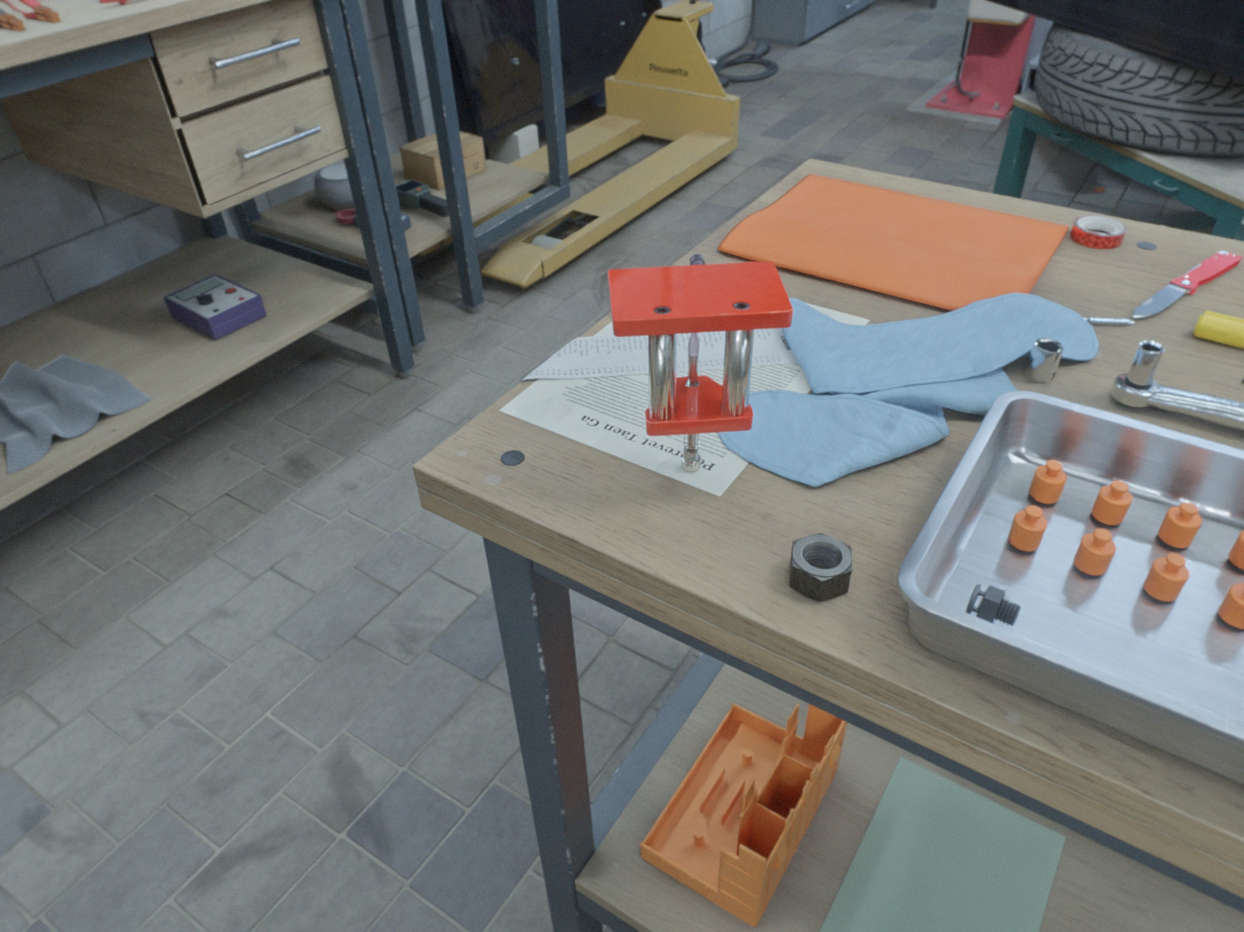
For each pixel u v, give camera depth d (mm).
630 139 3165
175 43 1397
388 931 1112
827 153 3128
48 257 1940
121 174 1609
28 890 1164
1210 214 1701
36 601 1563
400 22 2447
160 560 1635
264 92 1575
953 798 907
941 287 689
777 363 631
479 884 1155
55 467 1503
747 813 804
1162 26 1656
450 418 1955
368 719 1356
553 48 2215
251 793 1264
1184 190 1742
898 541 490
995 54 3340
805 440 557
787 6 4115
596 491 530
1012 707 406
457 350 2175
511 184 2414
